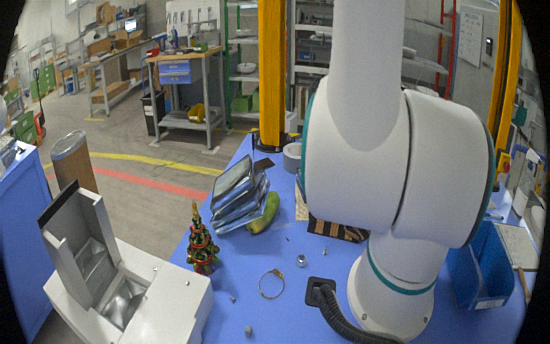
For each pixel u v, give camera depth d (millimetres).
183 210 2180
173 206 2218
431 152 322
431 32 5185
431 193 333
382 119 334
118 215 2085
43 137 3704
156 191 2385
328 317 475
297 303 554
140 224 2016
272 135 1077
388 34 284
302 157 423
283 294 574
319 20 5683
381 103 326
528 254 512
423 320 457
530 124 1795
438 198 331
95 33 7781
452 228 339
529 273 457
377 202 375
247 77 3144
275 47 931
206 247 583
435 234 358
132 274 524
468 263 454
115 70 5233
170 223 2047
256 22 6246
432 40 5253
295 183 913
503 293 387
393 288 436
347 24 301
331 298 519
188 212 2162
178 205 2230
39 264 1058
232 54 3332
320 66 6450
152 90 2929
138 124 3733
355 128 349
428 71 5598
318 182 395
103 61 3782
